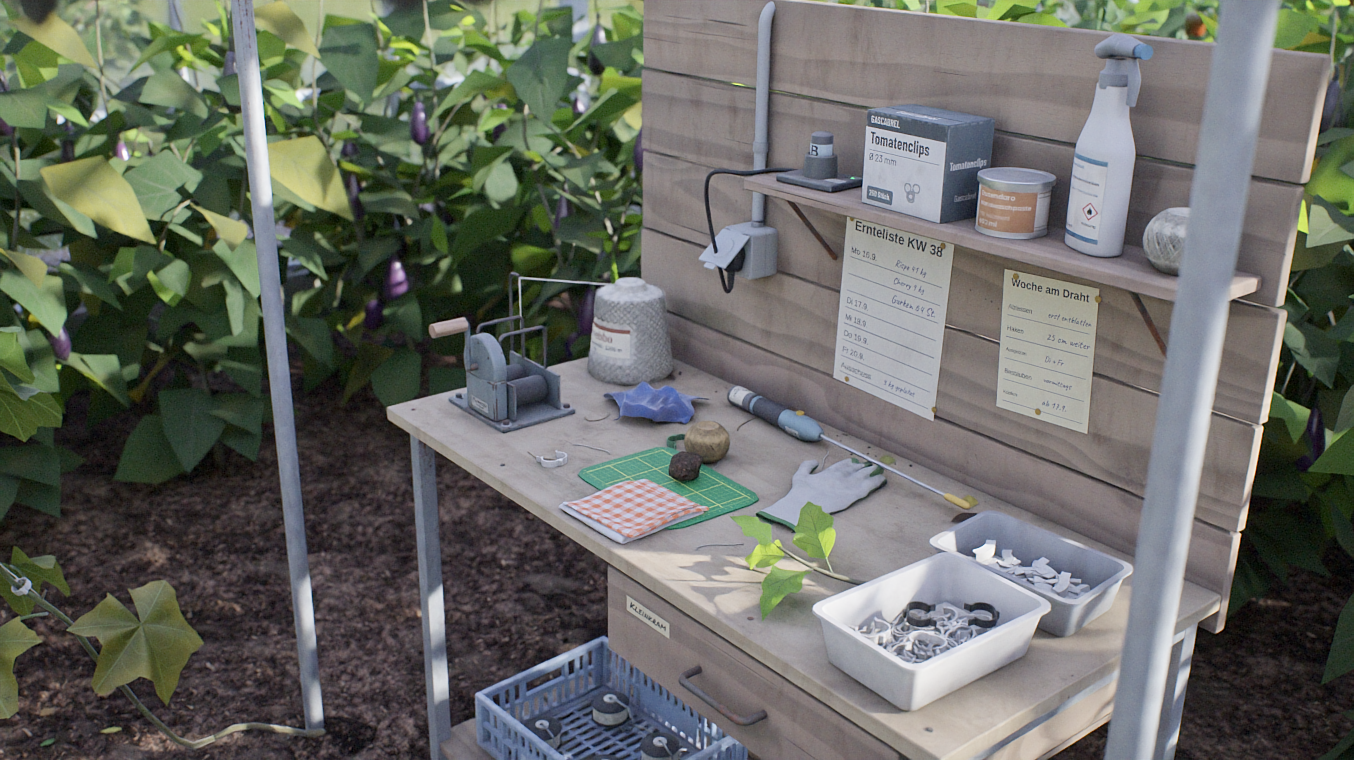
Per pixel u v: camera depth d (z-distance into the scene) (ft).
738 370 7.537
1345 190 9.621
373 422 13.536
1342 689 9.125
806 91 6.632
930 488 6.112
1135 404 5.517
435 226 12.112
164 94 10.318
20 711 8.739
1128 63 4.924
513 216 11.893
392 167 13.454
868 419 6.789
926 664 4.451
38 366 10.242
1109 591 5.130
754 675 5.058
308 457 12.740
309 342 11.943
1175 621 5.182
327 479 12.290
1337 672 6.280
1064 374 5.762
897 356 6.527
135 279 10.501
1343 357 8.977
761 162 6.927
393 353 12.968
